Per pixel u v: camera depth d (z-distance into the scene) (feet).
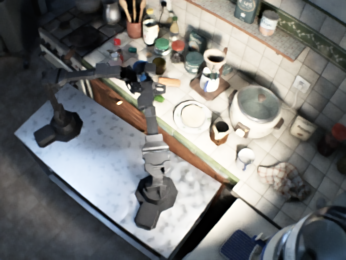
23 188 7.263
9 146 7.883
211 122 5.017
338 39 3.731
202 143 4.874
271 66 5.067
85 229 6.847
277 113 4.588
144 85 3.935
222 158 4.749
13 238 6.526
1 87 9.007
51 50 6.672
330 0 3.436
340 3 3.351
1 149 7.813
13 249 6.375
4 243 6.423
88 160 5.137
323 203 4.366
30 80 9.190
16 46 8.765
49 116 5.573
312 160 4.795
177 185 4.986
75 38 6.056
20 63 9.595
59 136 5.321
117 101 5.941
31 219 6.846
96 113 5.656
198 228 7.024
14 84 9.086
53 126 5.221
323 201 4.382
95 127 5.493
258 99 4.612
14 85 9.063
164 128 5.088
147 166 3.553
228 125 4.707
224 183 5.034
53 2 11.572
